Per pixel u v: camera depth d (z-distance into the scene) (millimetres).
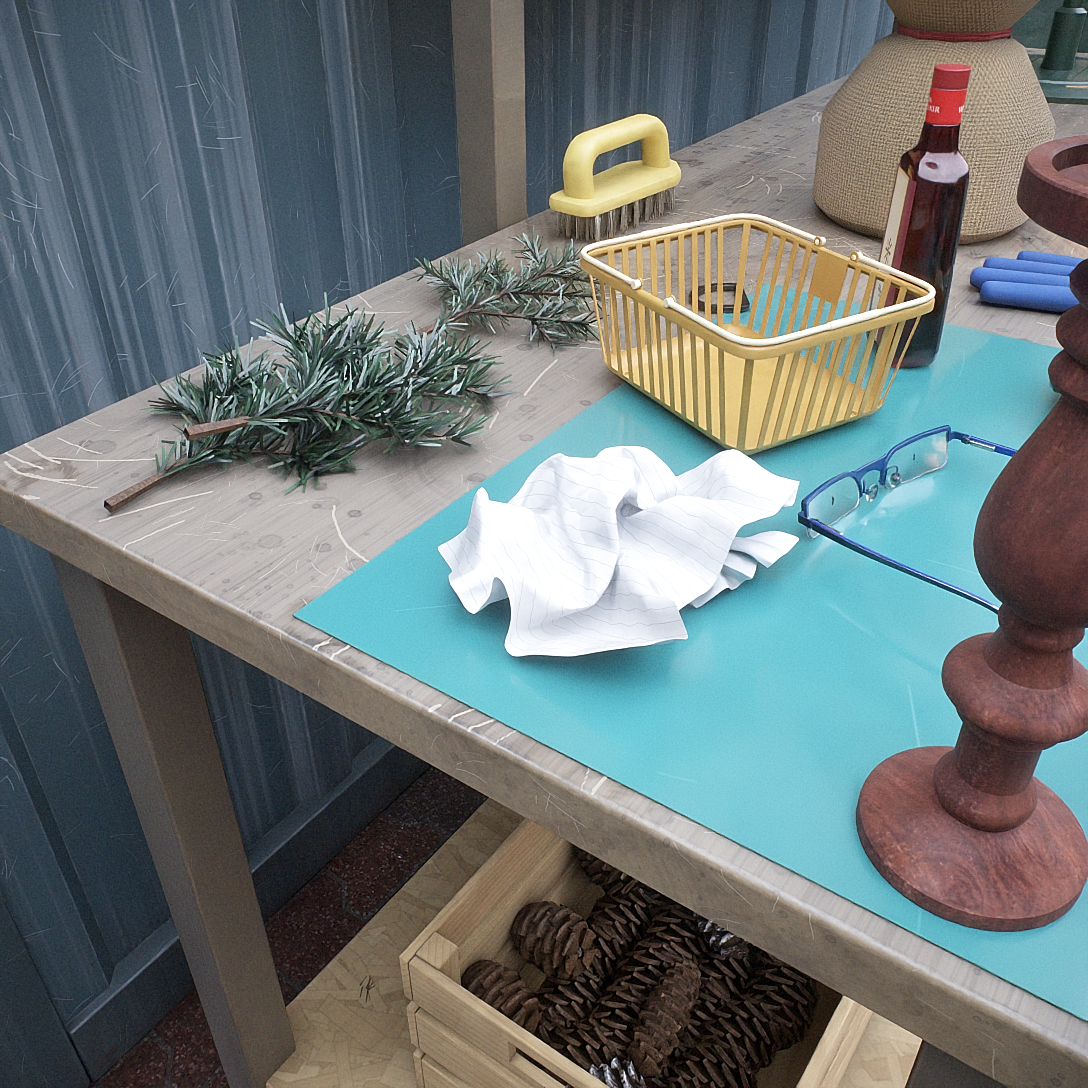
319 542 524
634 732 411
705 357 556
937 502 546
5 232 779
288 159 994
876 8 2065
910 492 555
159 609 526
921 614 470
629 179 916
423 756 442
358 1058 952
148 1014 1193
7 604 902
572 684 435
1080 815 375
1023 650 308
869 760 398
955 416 624
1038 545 277
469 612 475
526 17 1209
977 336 719
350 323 636
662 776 392
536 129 1294
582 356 702
